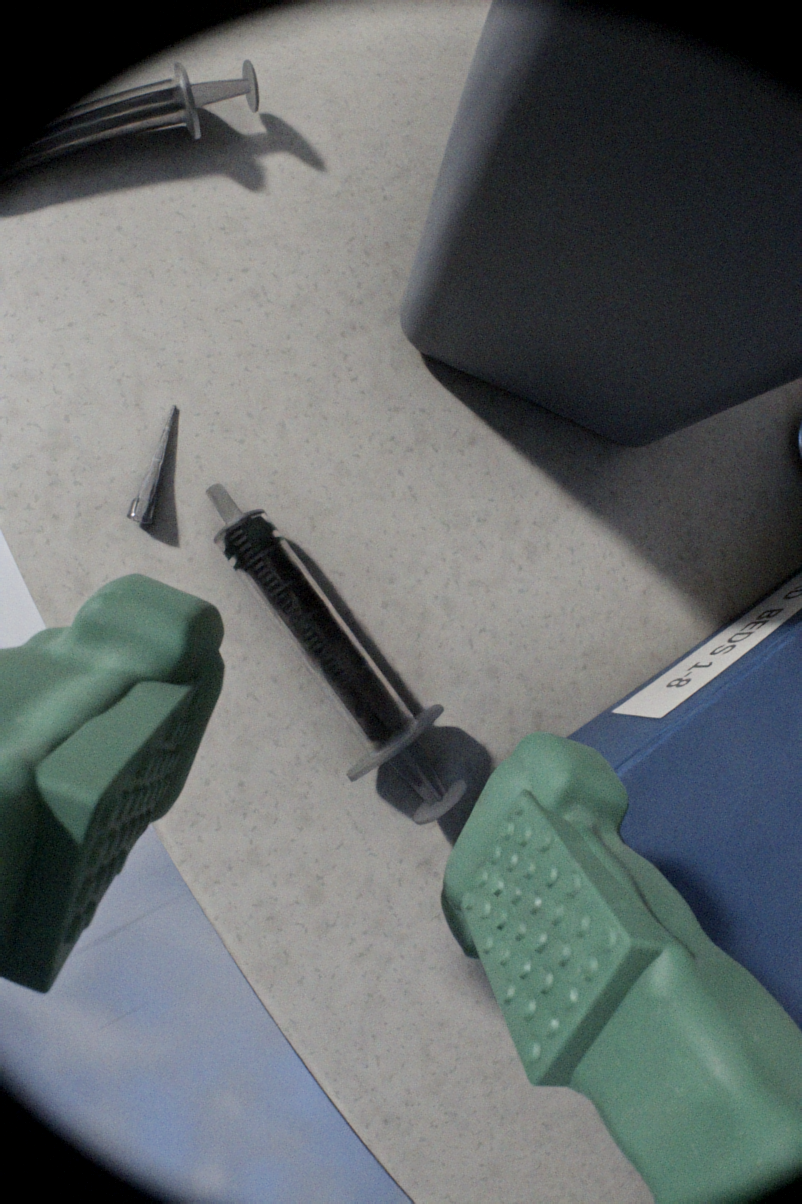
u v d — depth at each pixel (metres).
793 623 0.154
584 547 0.171
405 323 0.146
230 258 0.144
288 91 0.152
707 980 0.054
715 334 0.112
